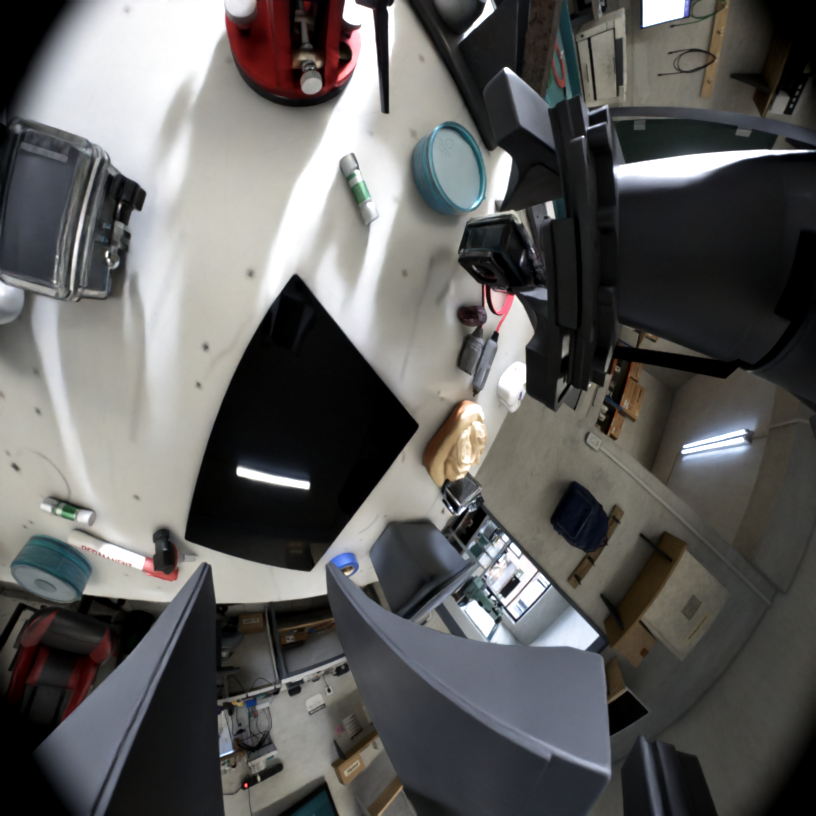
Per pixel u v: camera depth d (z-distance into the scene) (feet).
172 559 0.211
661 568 1.175
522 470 4.389
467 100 0.295
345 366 0.527
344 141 0.256
